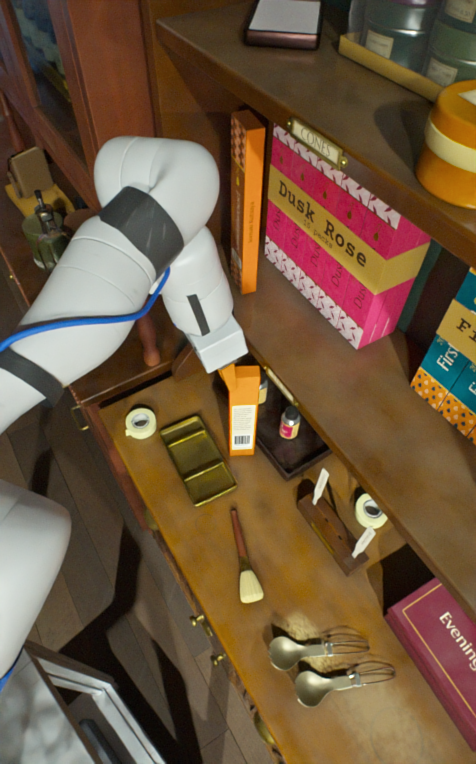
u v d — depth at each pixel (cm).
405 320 63.8
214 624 70.6
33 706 69.9
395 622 66.8
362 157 32.5
